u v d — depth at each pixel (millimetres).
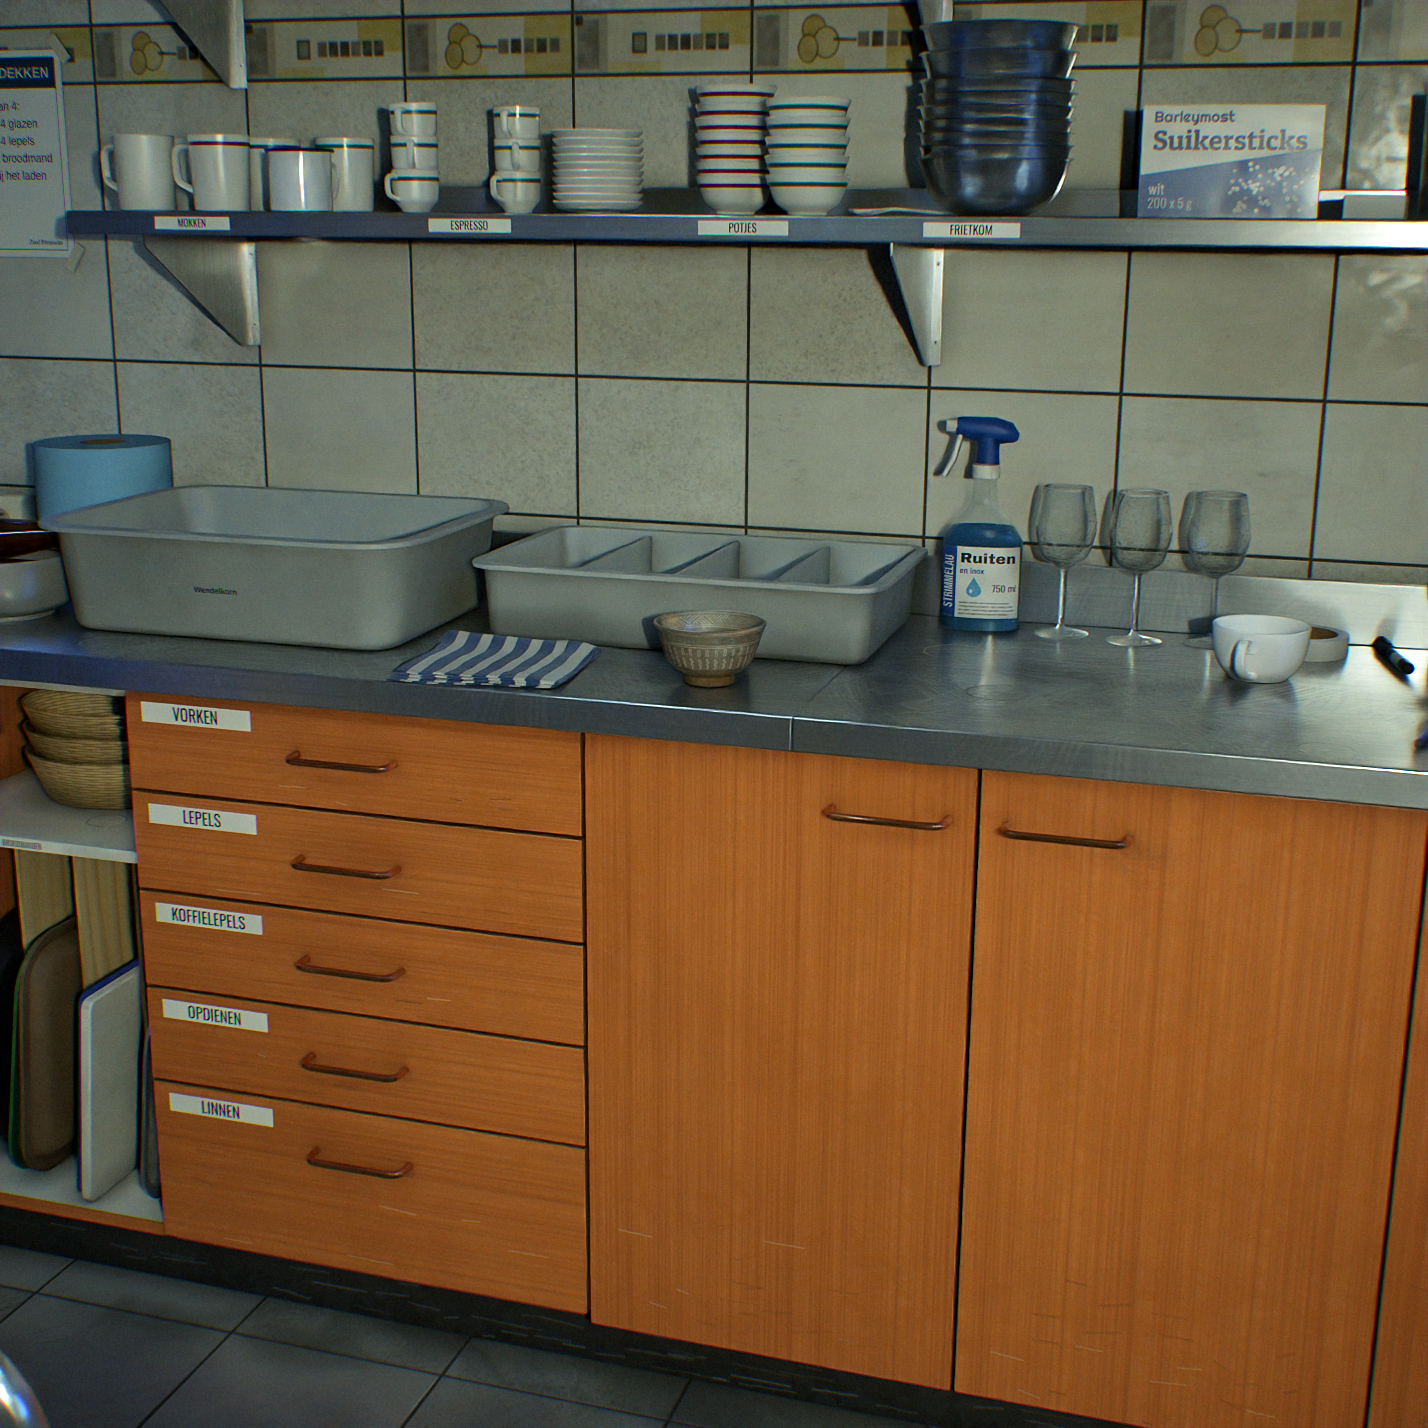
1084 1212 2077
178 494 2658
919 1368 2187
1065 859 1987
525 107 2438
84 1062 2487
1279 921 1934
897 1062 2102
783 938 2107
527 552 2486
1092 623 2467
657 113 2511
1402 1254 1979
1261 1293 2037
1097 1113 2045
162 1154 2449
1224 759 1889
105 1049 2515
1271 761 1876
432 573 2364
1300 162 2117
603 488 2662
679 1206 2232
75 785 2534
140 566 2341
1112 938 1992
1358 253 2294
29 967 2514
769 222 2199
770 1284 2220
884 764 2022
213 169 2448
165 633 2371
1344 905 1910
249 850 2294
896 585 2347
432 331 2683
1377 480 2350
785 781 2061
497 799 2174
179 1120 2427
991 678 2190
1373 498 2356
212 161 2445
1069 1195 2078
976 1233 2123
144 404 2853
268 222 2391
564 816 2153
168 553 2322
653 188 2525
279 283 2737
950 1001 2065
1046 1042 2043
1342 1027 1941
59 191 2808
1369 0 2224
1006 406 2466
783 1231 2198
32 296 2867
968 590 2415
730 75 2471
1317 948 1929
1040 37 2134
